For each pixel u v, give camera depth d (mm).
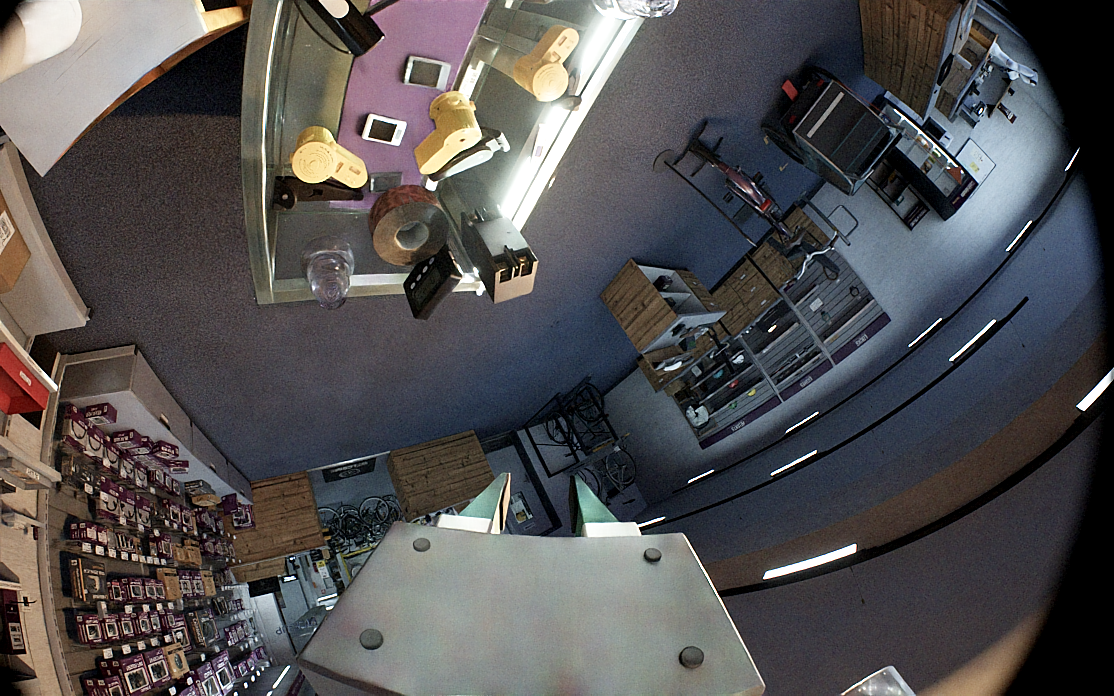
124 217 709
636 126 1601
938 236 1915
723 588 1818
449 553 96
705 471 5482
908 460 1037
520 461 6356
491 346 3136
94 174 505
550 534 5408
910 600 507
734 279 4381
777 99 1673
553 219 2037
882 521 972
